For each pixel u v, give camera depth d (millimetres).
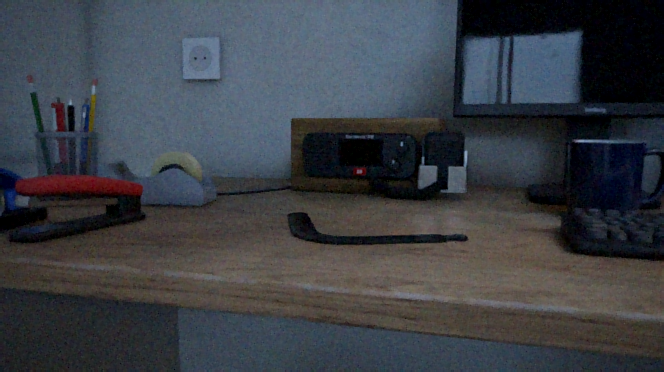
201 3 1068
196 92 1093
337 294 364
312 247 480
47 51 1032
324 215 645
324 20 1004
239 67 1061
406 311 352
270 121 1057
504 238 521
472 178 965
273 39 1036
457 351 956
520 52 781
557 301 337
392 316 355
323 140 826
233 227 569
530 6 774
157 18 1098
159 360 1046
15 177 565
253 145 1072
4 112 944
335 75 1011
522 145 935
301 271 402
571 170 628
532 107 779
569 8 757
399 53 974
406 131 816
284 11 1023
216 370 1096
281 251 464
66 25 1077
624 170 589
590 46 750
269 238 516
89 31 1140
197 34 1078
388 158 801
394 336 984
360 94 1002
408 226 579
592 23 748
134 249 469
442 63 956
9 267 439
